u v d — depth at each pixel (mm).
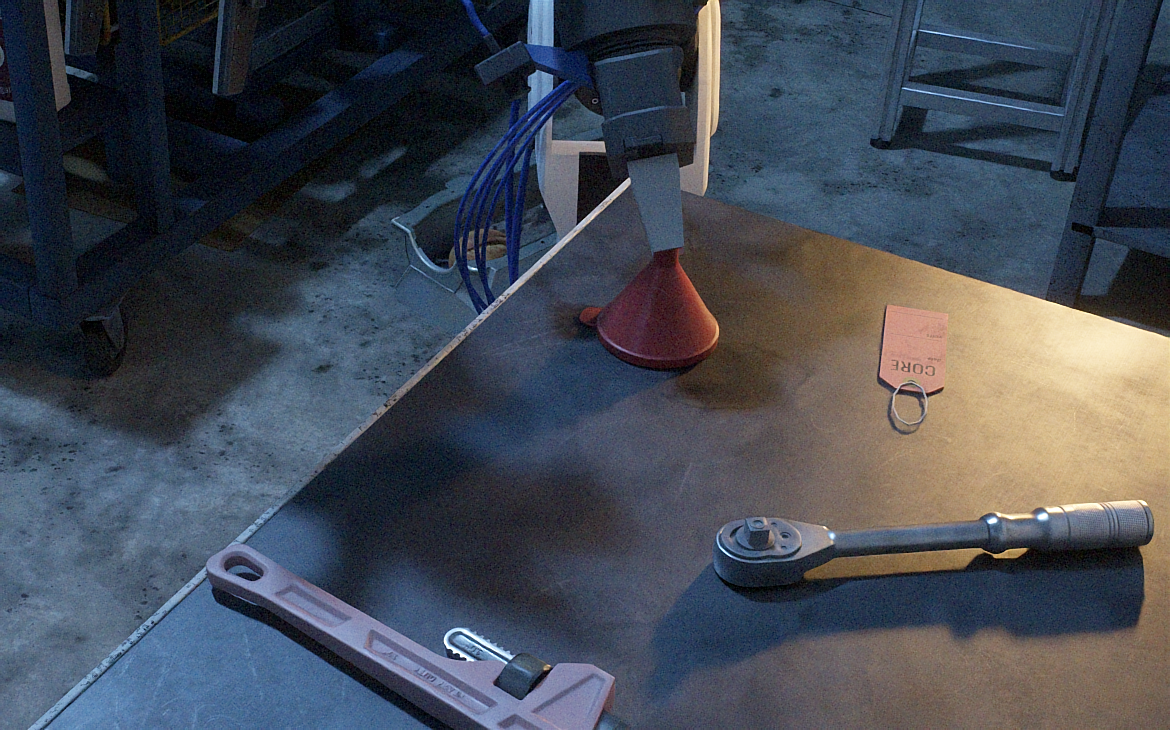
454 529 1038
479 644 934
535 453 1101
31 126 2434
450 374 1162
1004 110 3471
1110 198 3105
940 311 1261
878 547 1025
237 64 1005
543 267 1275
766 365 1194
